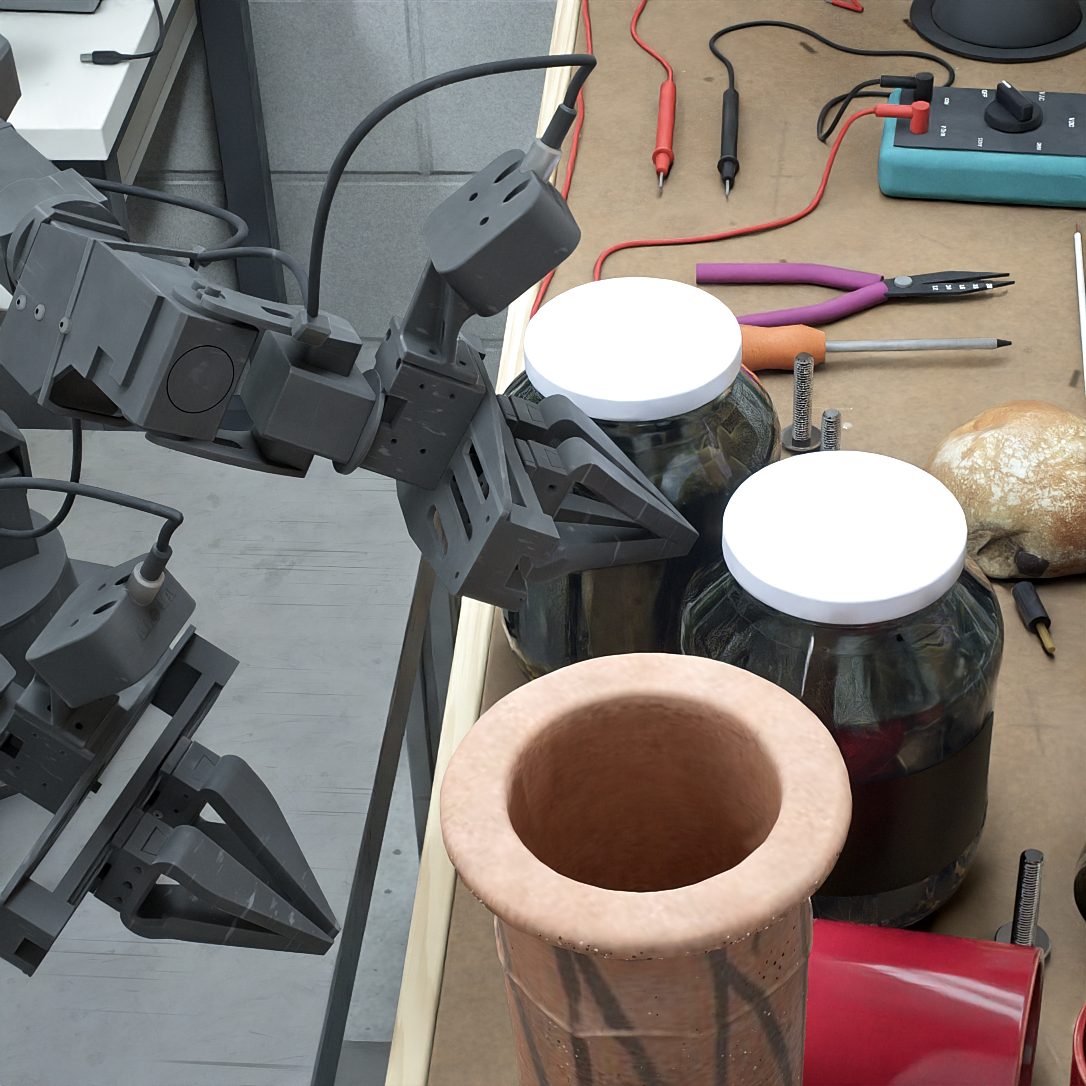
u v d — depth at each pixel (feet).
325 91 7.885
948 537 2.999
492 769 2.210
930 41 5.224
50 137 5.800
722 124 4.944
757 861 2.102
